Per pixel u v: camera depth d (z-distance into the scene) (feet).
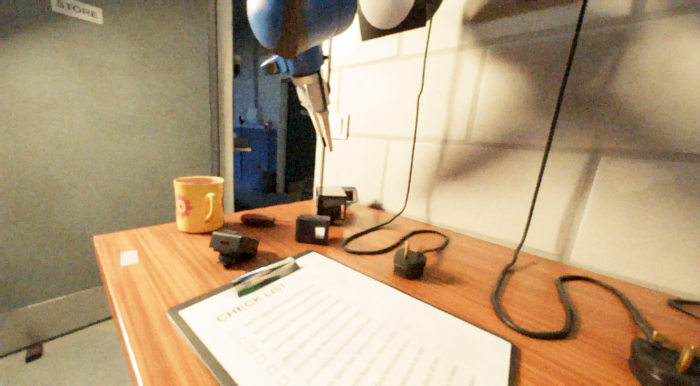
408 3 1.357
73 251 3.929
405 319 0.930
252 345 0.758
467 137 1.948
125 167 4.210
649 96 1.328
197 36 4.626
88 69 3.671
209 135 5.125
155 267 1.150
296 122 14.858
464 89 1.925
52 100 3.471
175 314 0.860
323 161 3.048
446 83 2.008
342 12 1.210
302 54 1.485
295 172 15.557
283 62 1.543
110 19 3.741
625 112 1.389
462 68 1.920
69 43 3.487
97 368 3.566
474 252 1.646
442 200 2.122
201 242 1.442
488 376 0.723
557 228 1.637
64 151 3.650
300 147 15.465
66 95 3.559
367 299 1.029
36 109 3.381
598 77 1.445
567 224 1.602
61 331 4.003
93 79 3.729
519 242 1.785
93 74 3.719
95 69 3.725
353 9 1.260
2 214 3.338
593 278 1.379
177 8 4.321
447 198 2.092
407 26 1.422
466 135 1.950
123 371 3.556
